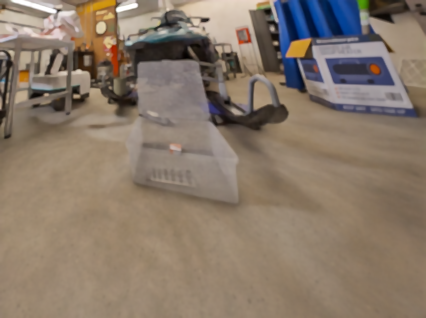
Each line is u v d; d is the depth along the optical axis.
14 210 0.492
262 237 0.390
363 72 1.179
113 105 1.634
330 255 0.349
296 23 1.791
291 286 0.305
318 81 1.372
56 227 0.435
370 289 0.297
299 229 0.404
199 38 1.502
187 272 0.332
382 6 2.214
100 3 4.747
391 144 0.751
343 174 0.579
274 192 0.516
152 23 6.199
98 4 4.791
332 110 1.226
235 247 0.372
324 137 0.839
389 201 0.468
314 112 1.201
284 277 0.318
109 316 0.279
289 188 0.529
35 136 0.998
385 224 0.407
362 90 1.167
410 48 2.010
